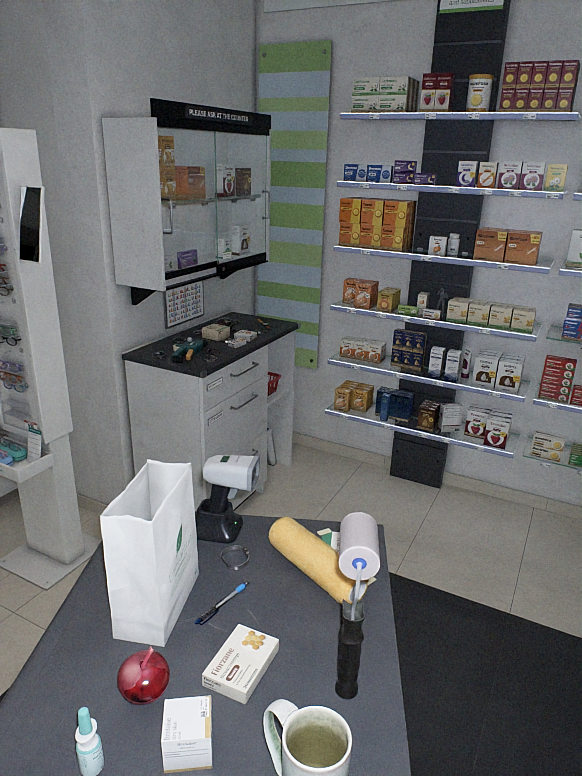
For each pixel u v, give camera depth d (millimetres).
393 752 775
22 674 875
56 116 2252
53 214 2430
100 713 817
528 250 2522
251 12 2933
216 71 2779
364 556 725
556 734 1871
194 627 973
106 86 2208
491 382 2794
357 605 822
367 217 2812
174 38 2482
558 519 3016
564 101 2292
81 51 2100
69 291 2533
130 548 879
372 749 778
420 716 1924
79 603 1016
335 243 3174
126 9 2218
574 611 2395
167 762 733
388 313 2900
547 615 2371
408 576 2575
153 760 755
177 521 951
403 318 2866
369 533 752
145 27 2323
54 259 2513
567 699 1996
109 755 760
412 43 2673
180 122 2237
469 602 2431
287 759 651
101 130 2230
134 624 931
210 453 2576
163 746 721
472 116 2432
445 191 2581
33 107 2293
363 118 2646
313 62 2892
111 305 2464
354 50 2803
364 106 2658
